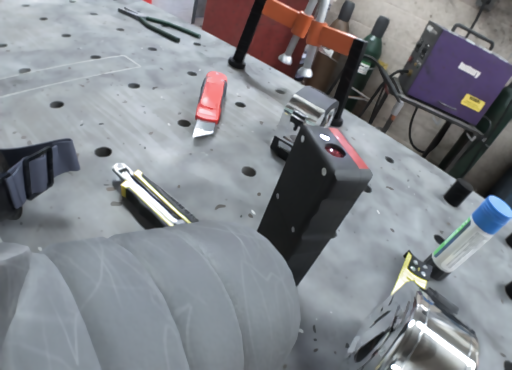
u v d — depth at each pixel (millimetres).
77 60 390
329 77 2262
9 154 191
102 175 254
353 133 454
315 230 176
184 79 429
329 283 240
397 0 1882
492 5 1524
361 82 2098
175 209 234
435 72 1433
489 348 232
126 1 658
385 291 250
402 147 471
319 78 2252
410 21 1893
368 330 178
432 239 320
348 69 404
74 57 394
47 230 201
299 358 189
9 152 190
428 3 1778
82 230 211
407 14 1884
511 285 287
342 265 258
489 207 224
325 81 2271
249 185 300
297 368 184
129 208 238
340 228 291
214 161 311
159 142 309
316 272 245
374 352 147
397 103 1496
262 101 444
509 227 394
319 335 205
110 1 631
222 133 353
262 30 1769
